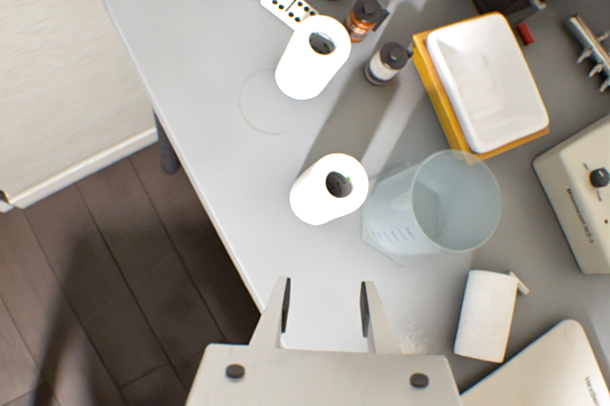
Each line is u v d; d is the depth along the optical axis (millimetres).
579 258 506
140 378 1217
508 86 476
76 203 1211
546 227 510
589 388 490
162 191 1261
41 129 840
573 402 484
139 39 430
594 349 515
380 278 464
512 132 454
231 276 1285
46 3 518
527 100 467
